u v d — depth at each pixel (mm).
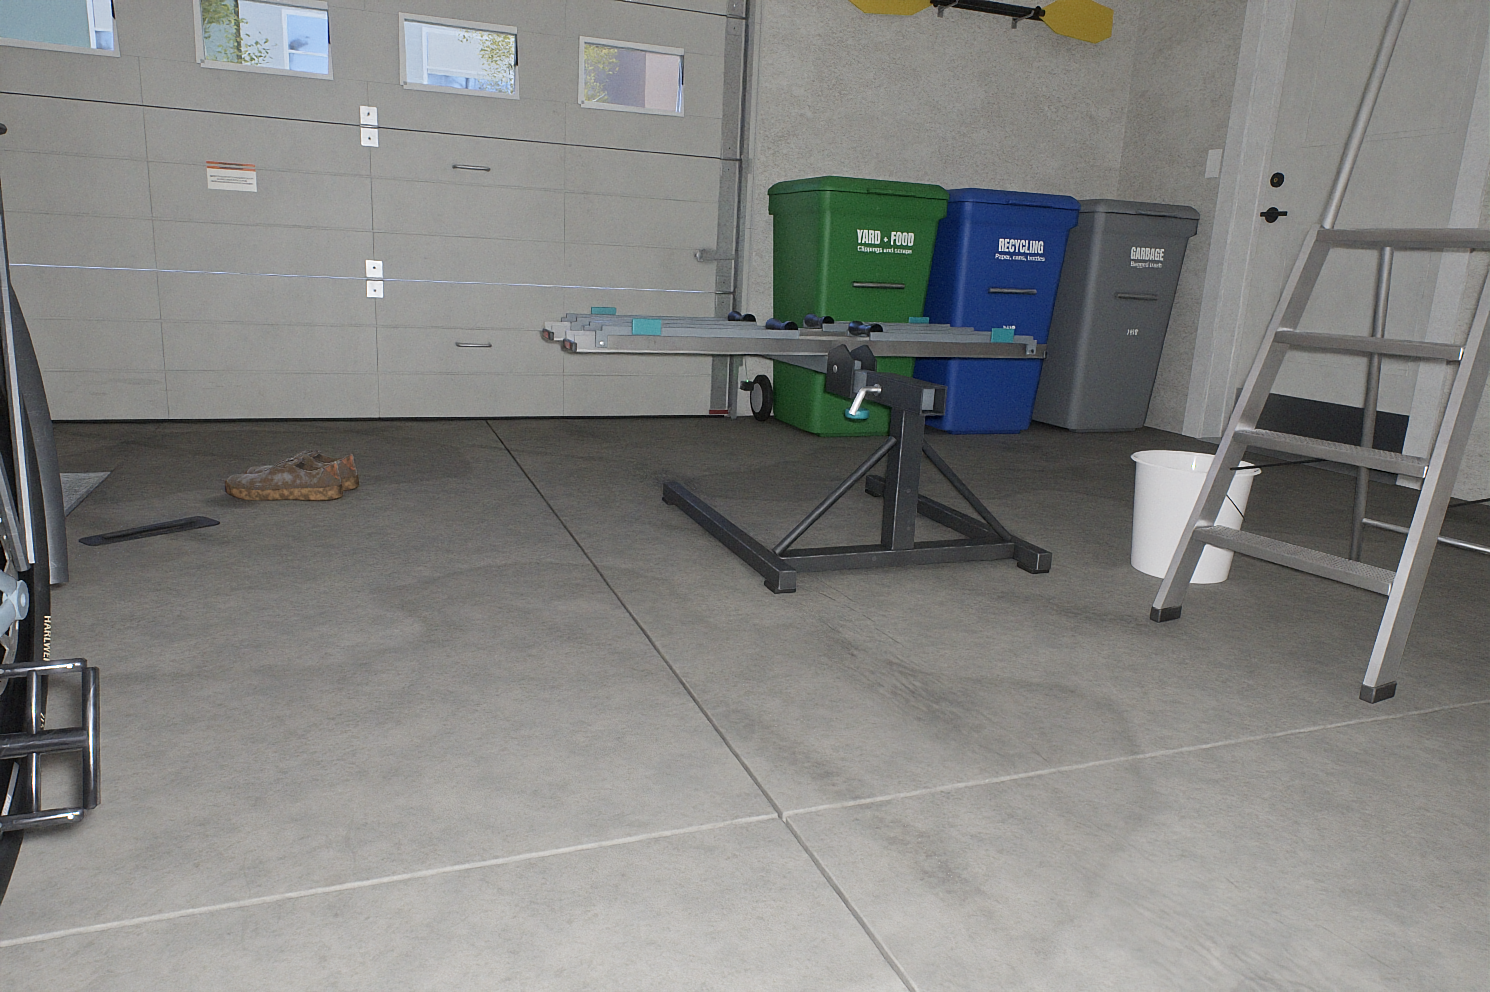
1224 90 4279
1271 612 2133
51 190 3321
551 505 2720
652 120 3956
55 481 1204
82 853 1110
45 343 3411
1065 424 4437
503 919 1034
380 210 3683
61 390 3458
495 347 3940
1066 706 1614
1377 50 3788
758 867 1144
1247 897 1137
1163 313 4406
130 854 1112
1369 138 3825
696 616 1933
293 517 2475
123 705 1457
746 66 4062
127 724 1402
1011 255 4042
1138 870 1177
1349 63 3894
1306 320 4105
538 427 3900
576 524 2542
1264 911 1113
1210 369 4399
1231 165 4237
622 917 1047
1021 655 1820
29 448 1125
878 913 1074
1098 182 4849
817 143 4301
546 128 3823
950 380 4136
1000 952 1023
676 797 1283
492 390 3973
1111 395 4433
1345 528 2919
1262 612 2130
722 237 4163
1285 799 1358
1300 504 3211
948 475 2292
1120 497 3179
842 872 1143
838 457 3603
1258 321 4321
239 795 1239
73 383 3465
